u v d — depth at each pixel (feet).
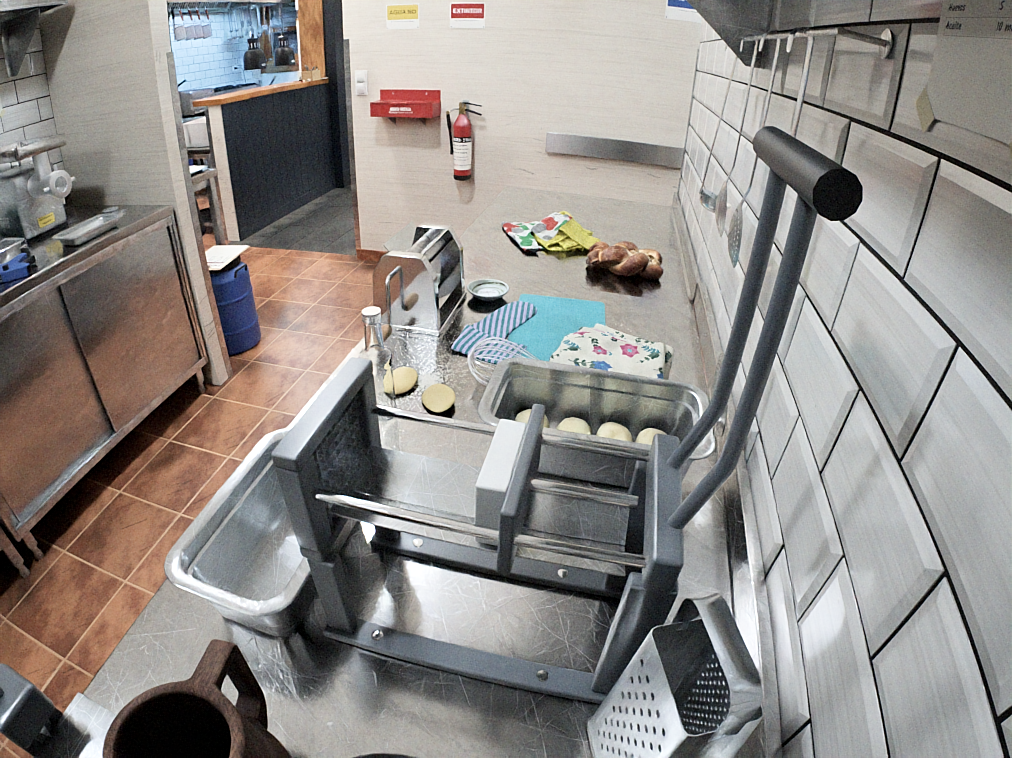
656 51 8.755
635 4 8.387
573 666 1.760
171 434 7.131
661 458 1.530
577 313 3.942
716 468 1.199
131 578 5.097
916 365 1.086
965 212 0.911
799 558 1.581
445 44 9.539
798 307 1.992
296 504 1.443
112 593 4.903
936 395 1.003
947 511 0.879
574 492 1.487
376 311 2.570
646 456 1.620
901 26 1.155
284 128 14.479
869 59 1.369
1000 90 0.744
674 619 1.201
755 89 2.933
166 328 6.830
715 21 2.667
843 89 1.590
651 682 1.155
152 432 7.140
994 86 0.762
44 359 4.984
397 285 3.496
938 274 1.018
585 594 2.016
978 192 0.862
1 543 4.513
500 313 3.897
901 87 1.181
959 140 0.921
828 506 1.473
